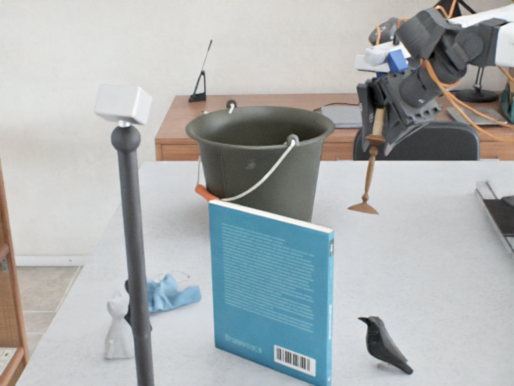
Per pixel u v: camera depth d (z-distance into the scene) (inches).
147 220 71.71
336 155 106.92
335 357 50.10
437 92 49.06
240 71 127.49
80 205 137.18
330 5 123.14
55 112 131.23
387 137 54.03
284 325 47.23
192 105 122.89
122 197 28.84
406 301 56.63
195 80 128.32
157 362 50.04
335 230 68.63
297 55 126.19
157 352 51.13
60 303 128.33
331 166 84.39
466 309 55.36
